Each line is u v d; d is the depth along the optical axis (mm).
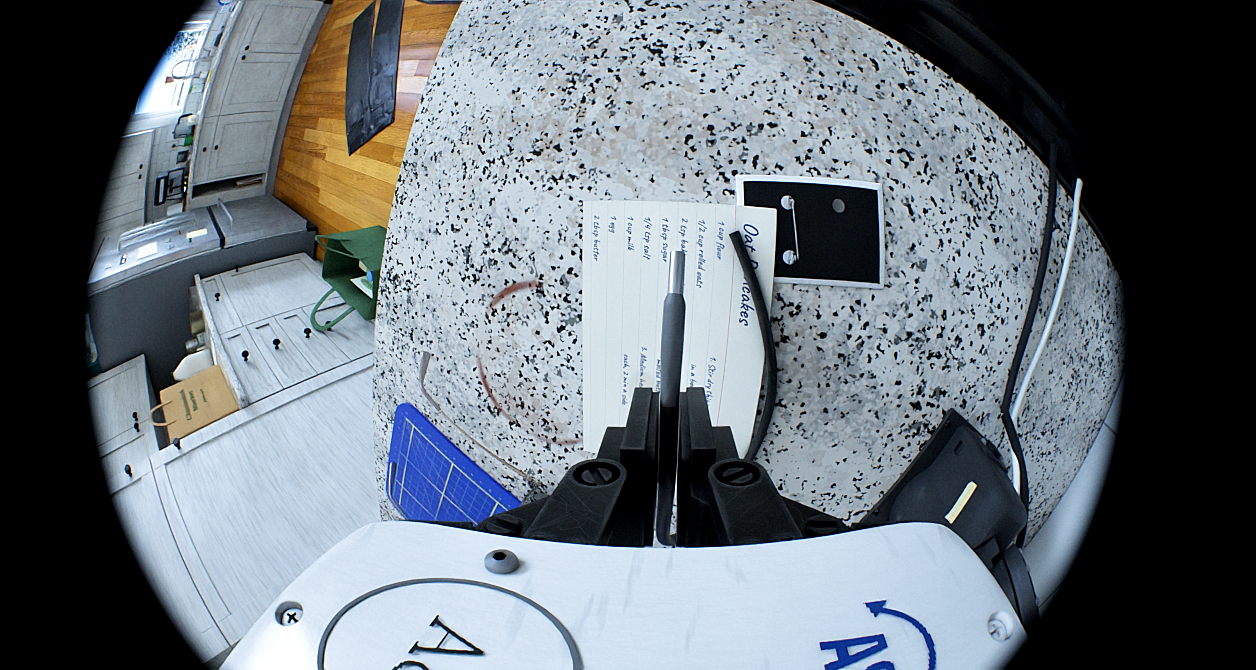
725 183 187
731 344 202
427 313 287
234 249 1268
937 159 133
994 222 123
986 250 130
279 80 1518
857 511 196
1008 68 66
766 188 178
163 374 912
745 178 180
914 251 154
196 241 1014
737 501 65
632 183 205
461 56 223
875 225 159
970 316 144
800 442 203
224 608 279
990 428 145
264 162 1811
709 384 212
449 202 255
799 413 200
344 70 1500
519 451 284
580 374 246
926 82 120
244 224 1366
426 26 1233
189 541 327
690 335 210
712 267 196
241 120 1396
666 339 108
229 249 1233
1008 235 119
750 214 182
